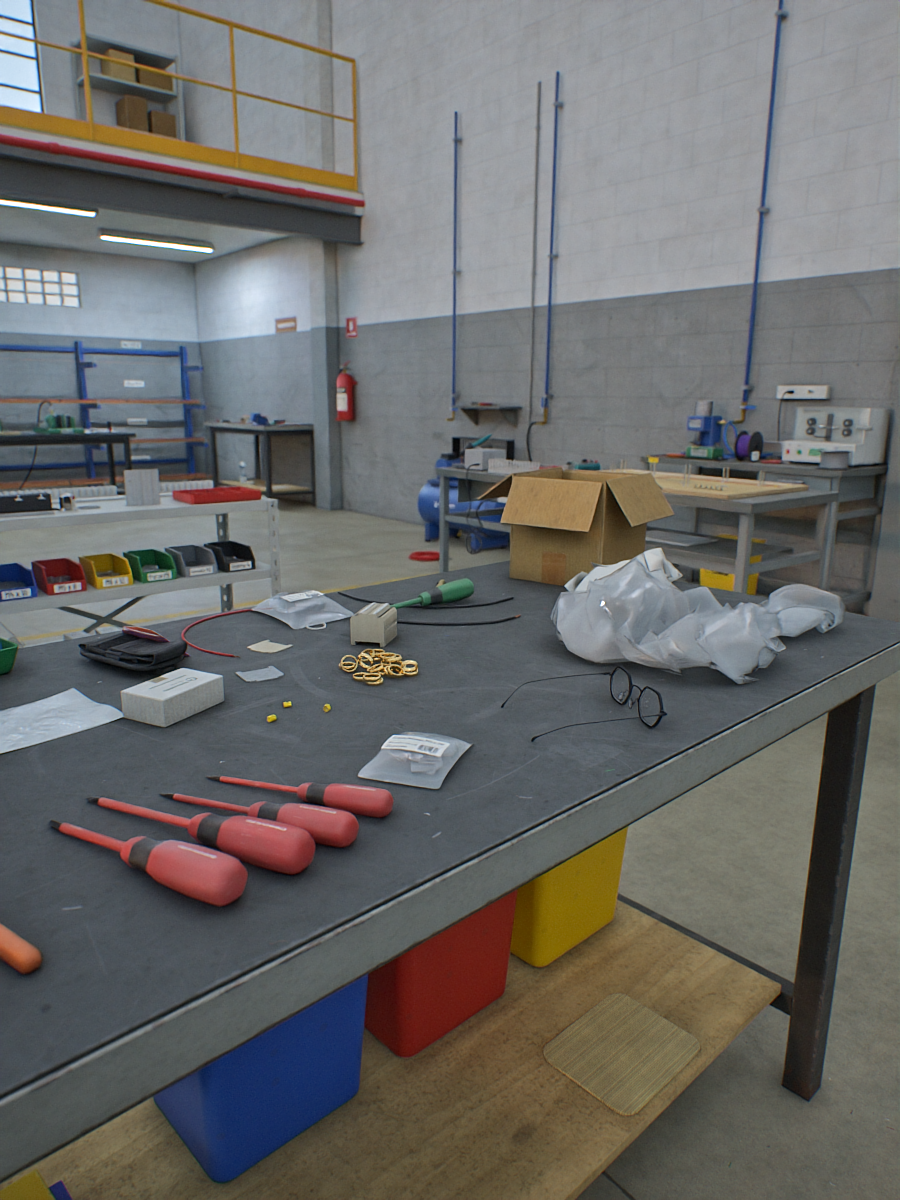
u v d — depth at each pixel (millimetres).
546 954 1486
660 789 798
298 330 9152
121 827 666
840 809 1331
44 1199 975
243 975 502
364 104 7674
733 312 5154
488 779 756
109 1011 467
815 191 4666
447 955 1283
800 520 5016
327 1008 1125
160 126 9953
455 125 6710
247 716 898
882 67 4314
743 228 5024
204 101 10051
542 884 1434
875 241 4463
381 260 7820
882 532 4509
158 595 5082
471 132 6668
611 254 5795
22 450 10060
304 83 8106
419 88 7066
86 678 1013
